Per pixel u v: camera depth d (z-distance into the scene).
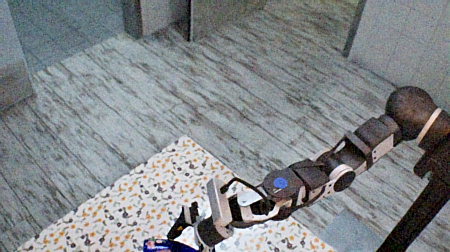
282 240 1.039
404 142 2.435
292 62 2.935
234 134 2.377
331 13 3.521
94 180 2.064
